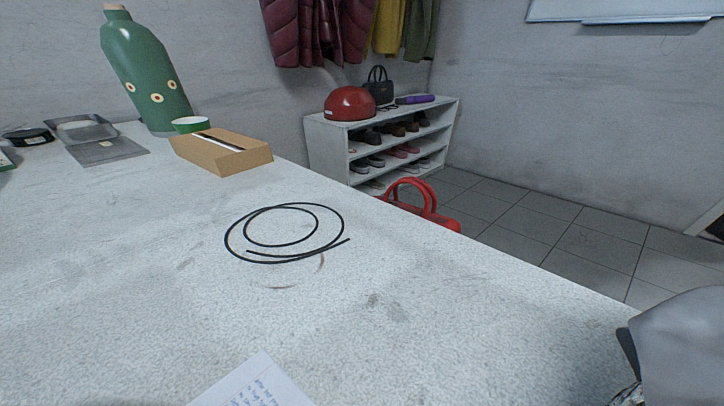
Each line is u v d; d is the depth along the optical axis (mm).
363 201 464
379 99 1509
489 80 1668
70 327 266
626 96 1312
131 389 219
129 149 653
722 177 1243
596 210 1623
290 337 256
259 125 1249
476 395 214
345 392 217
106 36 603
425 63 1810
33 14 695
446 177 2008
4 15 668
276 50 1023
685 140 1259
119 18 604
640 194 1471
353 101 1237
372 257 347
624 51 1240
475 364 234
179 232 394
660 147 1325
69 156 646
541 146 1668
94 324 269
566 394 214
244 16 1001
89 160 597
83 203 464
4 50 693
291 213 434
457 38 1665
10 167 581
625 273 1197
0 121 745
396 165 1654
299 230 396
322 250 353
